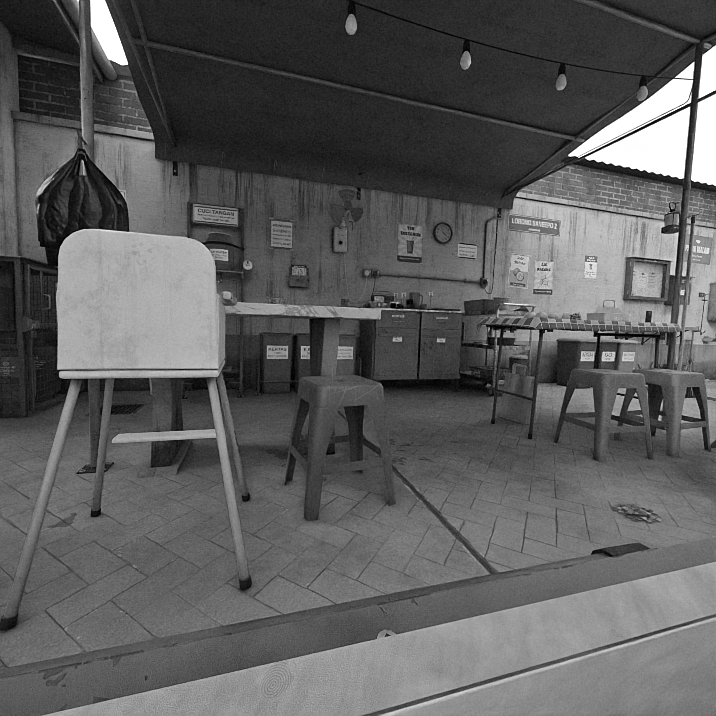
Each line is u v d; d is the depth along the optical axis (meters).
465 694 0.103
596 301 5.163
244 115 3.159
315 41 2.513
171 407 1.747
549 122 3.349
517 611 0.124
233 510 0.982
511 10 2.339
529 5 2.314
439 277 4.439
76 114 3.410
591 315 2.888
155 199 3.517
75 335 0.885
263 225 3.816
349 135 3.420
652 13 2.365
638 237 5.291
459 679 0.103
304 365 3.730
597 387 2.071
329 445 1.934
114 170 3.404
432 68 2.734
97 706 0.090
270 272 3.873
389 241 4.222
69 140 3.289
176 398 1.854
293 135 3.409
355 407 1.711
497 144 3.615
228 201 3.702
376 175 4.055
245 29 2.419
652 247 5.384
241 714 0.091
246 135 3.425
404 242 4.273
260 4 2.251
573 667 0.114
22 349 2.500
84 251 0.877
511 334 4.800
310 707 0.094
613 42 2.575
